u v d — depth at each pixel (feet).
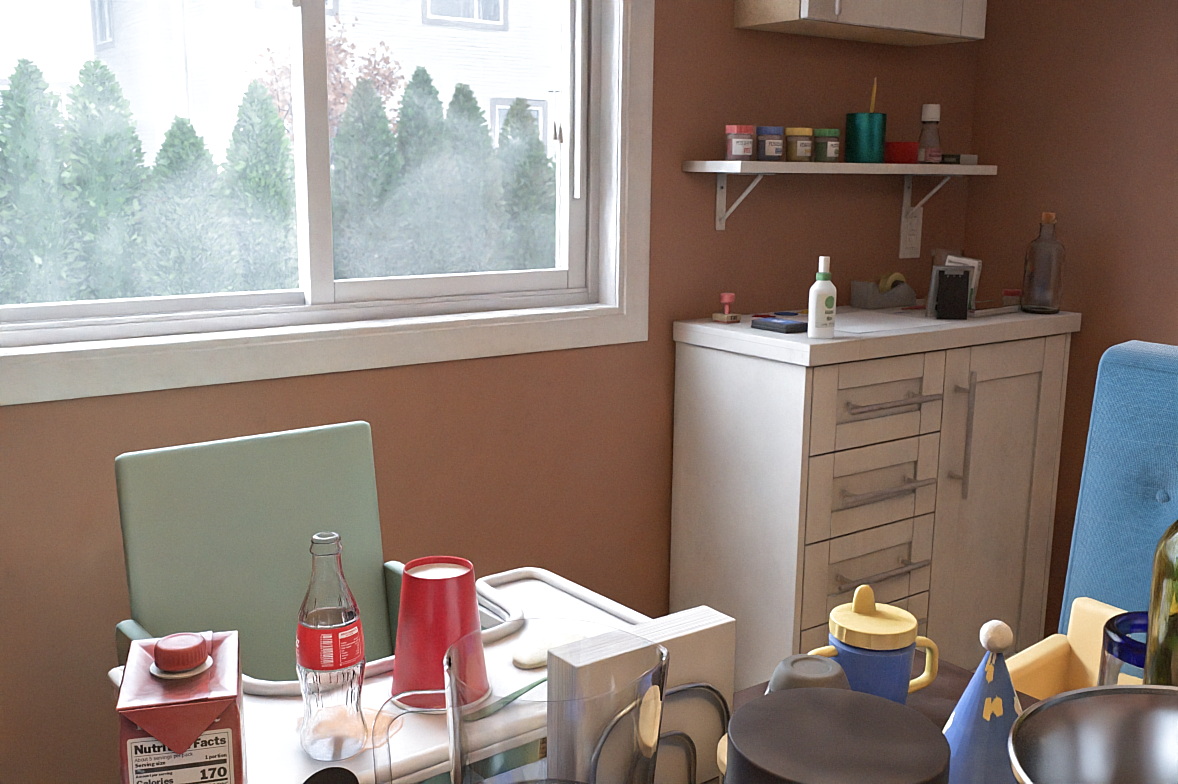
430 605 3.190
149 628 4.096
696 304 7.469
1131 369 4.674
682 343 7.289
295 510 4.428
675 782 2.818
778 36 7.517
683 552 7.500
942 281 7.493
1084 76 8.082
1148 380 4.602
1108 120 7.977
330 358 5.964
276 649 4.388
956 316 7.524
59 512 5.344
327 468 4.507
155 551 4.106
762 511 6.869
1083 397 8.345
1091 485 4.814
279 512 4.388
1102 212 8.082
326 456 4.504
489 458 6.710
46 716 5.457
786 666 2.806
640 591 7.582
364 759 2.960
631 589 7.532
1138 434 4.600
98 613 5.524
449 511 6.606
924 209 8.669
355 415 6.159
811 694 1.508
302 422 5.986
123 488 4.044
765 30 7.411
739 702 3.345
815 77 7.775
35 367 5.141
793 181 7.809
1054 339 7.888
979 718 2.572
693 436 7.299
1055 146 8.313
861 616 3.227
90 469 5.396
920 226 8.647
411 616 3.212
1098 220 8.112
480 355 6.492
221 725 1.950
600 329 6.975
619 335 7.059
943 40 7.853
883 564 7.204
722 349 6.962
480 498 6.718
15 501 5.224
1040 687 4.446
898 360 6.936
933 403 7.204
